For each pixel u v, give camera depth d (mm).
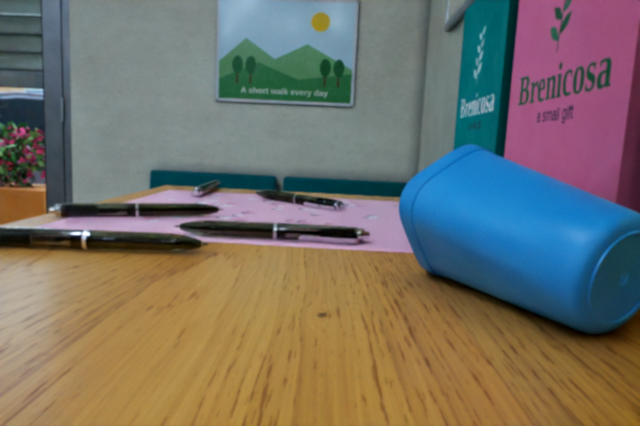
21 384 133
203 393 133
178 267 260
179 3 1814
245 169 1888
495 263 205
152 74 1854
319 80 1822
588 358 168
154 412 123
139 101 1871
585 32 295
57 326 174
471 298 231
